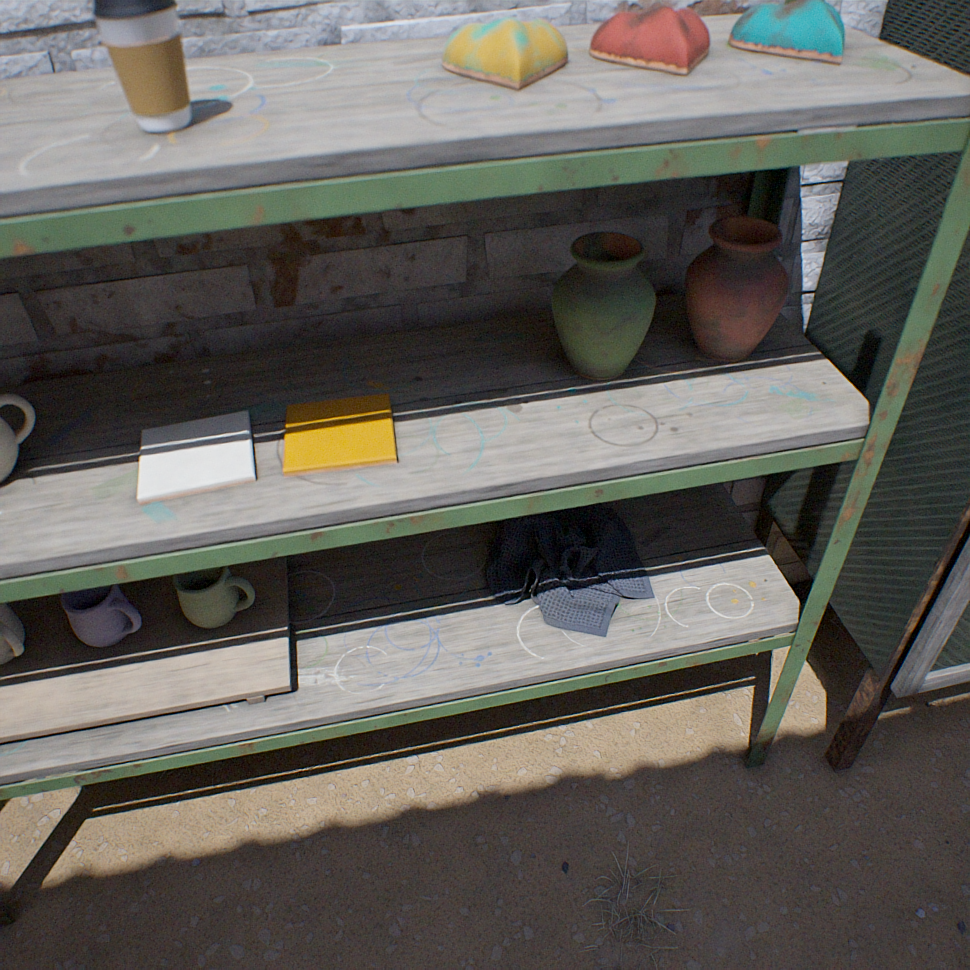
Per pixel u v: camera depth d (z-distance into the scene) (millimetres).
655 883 1335
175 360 1138
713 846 1379
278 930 1296
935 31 938
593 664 1172
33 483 926
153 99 657
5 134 703
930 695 1587
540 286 1187
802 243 1231
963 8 890
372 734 1565
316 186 643
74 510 889
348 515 886
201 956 1268
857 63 788
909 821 1396
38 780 1078
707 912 1297
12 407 1045
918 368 1077
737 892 1319
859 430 967
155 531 860
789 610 1232
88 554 845
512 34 738
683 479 952
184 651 1172
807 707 1578
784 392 1015
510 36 737
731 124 685
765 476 1559
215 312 1104
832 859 1353
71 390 1070
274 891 1344
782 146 703
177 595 1254
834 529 1070
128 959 1266
